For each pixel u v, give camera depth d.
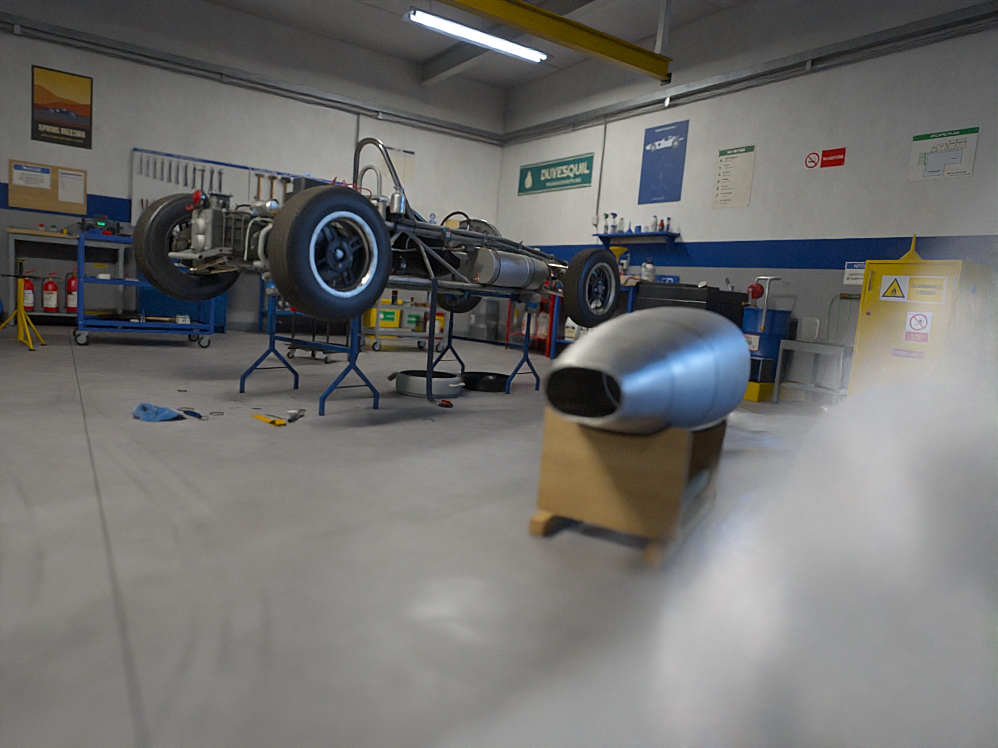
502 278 4.230
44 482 1.992
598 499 1.870
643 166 7.051
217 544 1.646
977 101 4.502
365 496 2.108
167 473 2.176
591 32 4.755
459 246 4.348
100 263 6.814
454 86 8.753
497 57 7.994
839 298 5.280
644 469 1.800
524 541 1.836
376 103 8.200
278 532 1.755
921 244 4.784
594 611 1.456
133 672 1.104
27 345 4.952
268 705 1.048
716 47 6.289
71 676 1.080
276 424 2.975
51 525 1.678
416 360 6.097
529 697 1.125
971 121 4.530
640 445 1.802
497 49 6.648
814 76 5.472
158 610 1.308
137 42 6.738
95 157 6.670
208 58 7.112
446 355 6.781
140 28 6.736
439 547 1.743
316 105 7.802
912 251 4.573
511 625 1.364
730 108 6.152
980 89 4.488
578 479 1.897
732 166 6.123
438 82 8.620
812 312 5.467
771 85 5.801
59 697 1.026
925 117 4.770
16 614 1.251
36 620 1.236
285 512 1.907
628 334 1.819
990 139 4.437
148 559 1.531
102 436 2.567
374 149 8.263
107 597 1.342
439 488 2.257
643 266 6.698
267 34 7.405
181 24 6.931
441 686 1.135
